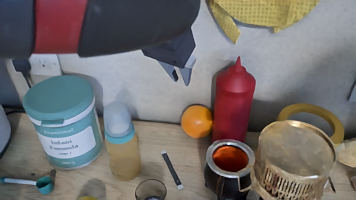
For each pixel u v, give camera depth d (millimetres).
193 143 766
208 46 674
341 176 698
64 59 748
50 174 698
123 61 729
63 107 614
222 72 657
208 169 599
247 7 542
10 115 837
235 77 625
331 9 592
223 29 603
